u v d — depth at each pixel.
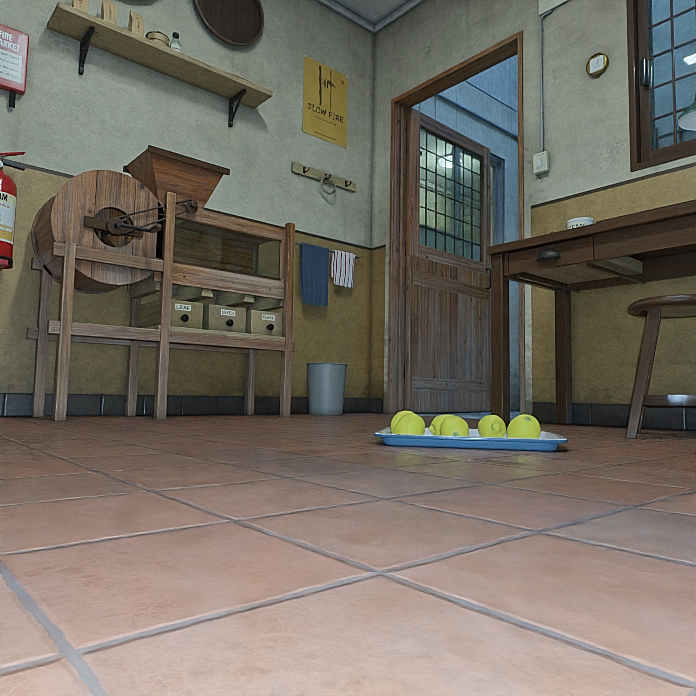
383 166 3.868
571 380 2.726
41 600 0.331
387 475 0.871
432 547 0.463
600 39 2.753
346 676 0.249
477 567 0.411
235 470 0.896
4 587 0.352
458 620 0.313
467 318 4.187
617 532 0.526
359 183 3.865
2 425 1.865
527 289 2.964
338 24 3.813
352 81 3.871
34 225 2.488
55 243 2.220
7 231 2.345
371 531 0.513
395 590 0.359
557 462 1.088
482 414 3.923
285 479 0.812
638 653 0.276
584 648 0.281
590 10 2.802
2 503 0.607
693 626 0.311
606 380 2.619
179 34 3.061
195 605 0.328
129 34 2.678
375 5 3.802
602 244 2.087
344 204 3.767
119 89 2.836
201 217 2.656
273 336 2.854
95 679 0.242
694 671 0.259
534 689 0.241
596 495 0.725
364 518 0.566
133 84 2.883
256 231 2.847
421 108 4.322
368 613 0.321
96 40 2.713
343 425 2.234
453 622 0.310
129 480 0.777
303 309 3.505
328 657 0.266
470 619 0.315
